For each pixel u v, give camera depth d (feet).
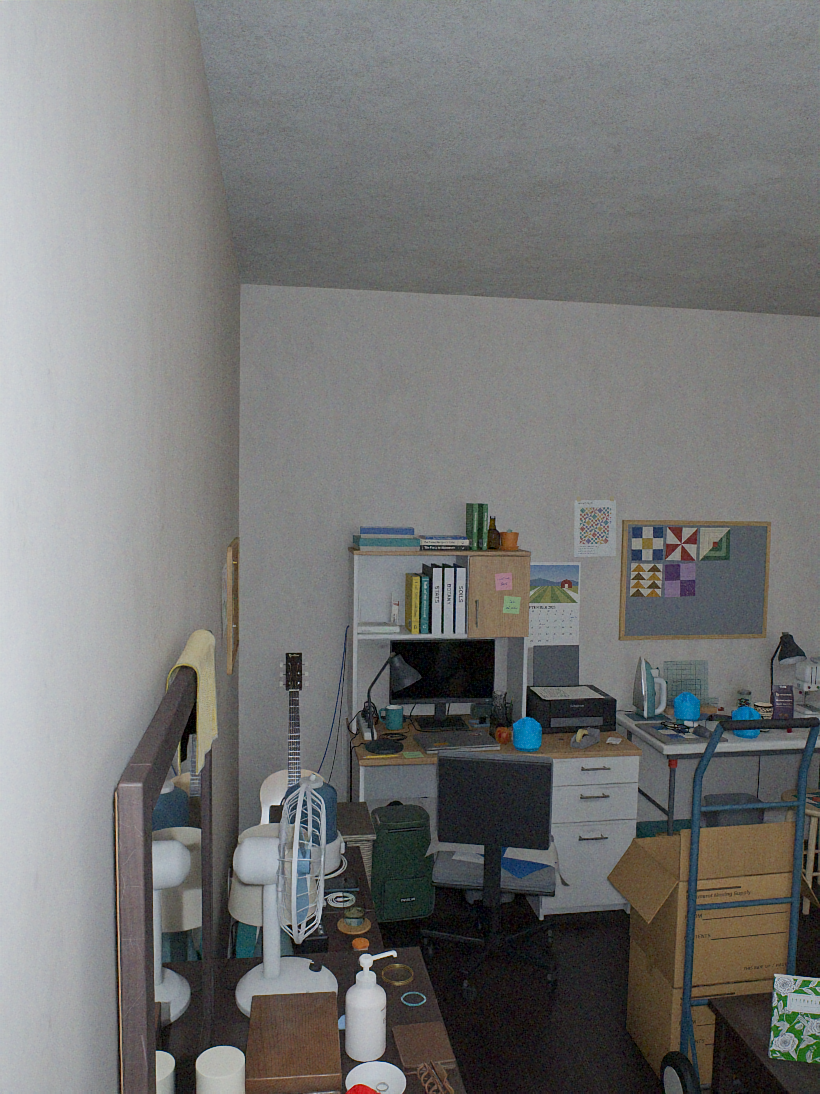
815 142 7.002
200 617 6.113
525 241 10.036
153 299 3.648
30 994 1.823
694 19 5.218
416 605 12.143
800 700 14.220
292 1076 4.135
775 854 8.146
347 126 6.915
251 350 12.429
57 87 2.001
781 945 8.234
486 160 7.588
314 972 5.372
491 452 13.096
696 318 13.481
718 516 13.761
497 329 12.985
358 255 10.761
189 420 5.237
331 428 12.688
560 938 11.064
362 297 12.632
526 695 12.604
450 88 6.224
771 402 13.779
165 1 3.854
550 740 11.874
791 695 12.559
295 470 12.645
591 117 6.660
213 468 7.308
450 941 10.958
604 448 13.379
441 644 12.504
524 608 12.295
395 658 11.168
